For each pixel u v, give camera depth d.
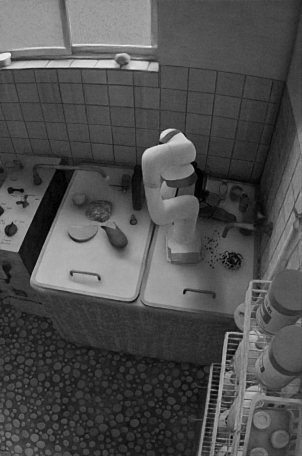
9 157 1.848
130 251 1.468
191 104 1.435
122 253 1.462
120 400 1.689
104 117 1.559
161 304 1.325
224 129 1.502
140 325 1.486
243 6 1.063
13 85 1.475
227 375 1.142
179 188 1.352
